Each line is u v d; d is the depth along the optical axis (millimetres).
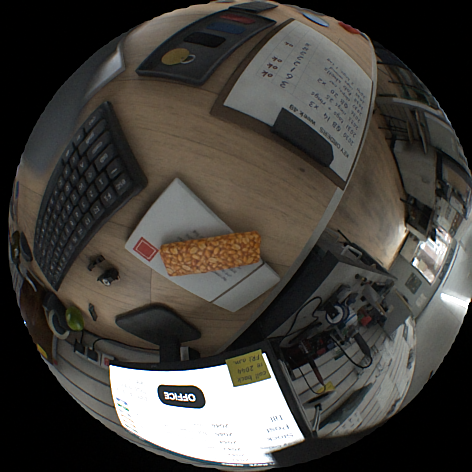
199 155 137
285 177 173
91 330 243
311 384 420
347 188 1215
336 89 107
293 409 83
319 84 103
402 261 3087
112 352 255
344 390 348
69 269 128
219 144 136
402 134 757
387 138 940
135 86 66
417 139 534
